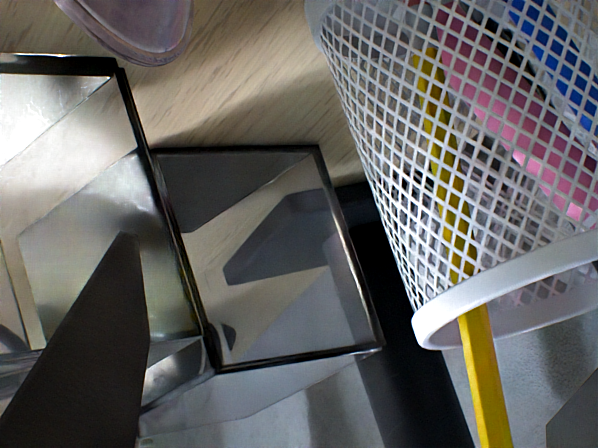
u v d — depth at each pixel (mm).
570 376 633
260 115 503
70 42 403
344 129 545
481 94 424
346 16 437
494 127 425
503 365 677
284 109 505
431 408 620
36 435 98
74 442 98
